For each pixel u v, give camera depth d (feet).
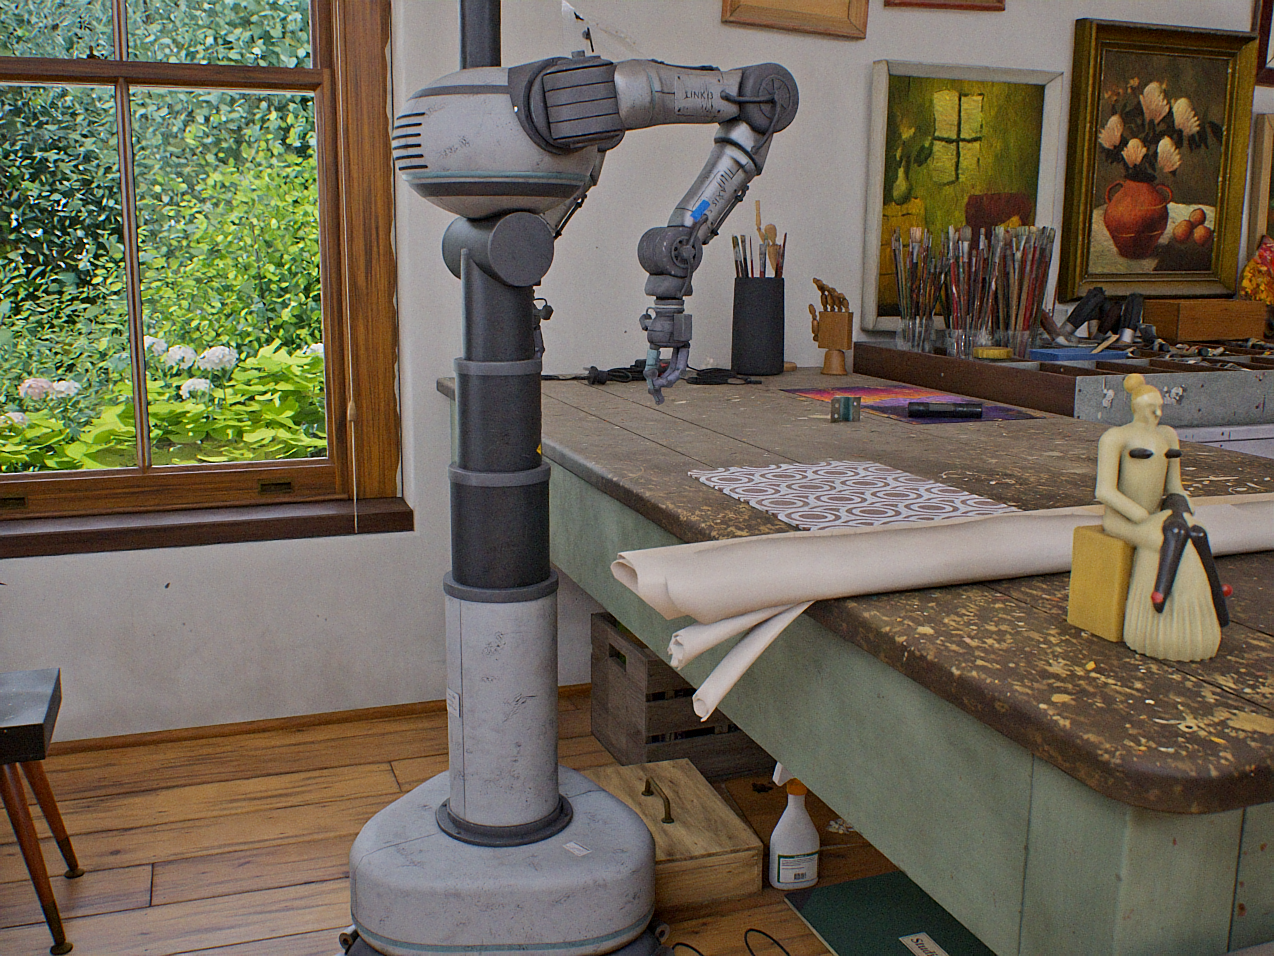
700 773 7.442
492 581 5.225
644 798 7.099
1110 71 10.105
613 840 5.409
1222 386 7.338
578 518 5.807
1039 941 2.658
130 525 8.310
